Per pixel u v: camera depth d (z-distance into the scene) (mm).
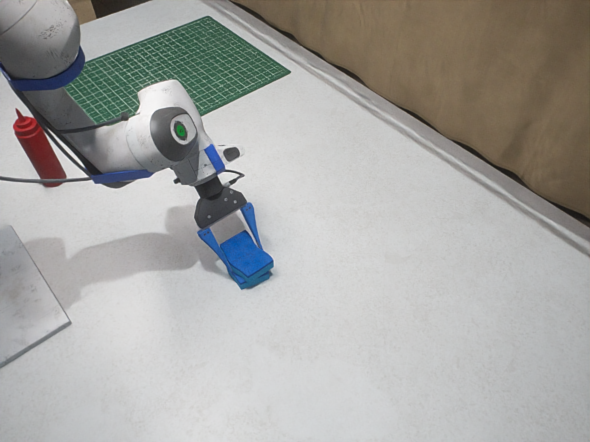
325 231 1050
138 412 800
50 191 1117
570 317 921
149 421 791
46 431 779
